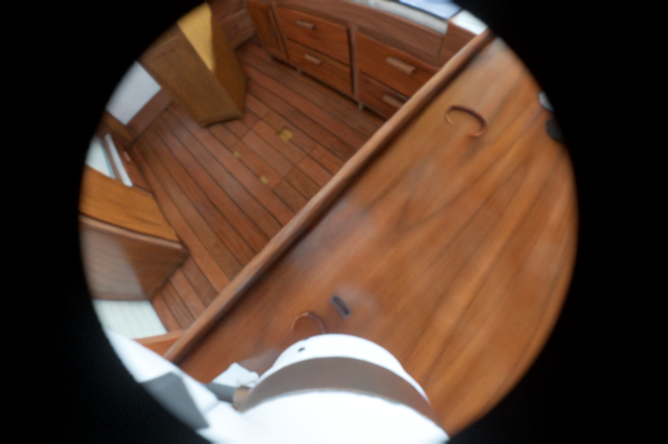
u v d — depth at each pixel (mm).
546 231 260
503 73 341
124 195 1069
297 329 277
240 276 276
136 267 1025
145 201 1236
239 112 1486
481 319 246
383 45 837
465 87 342
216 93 1309
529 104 316
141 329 1044
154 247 1047
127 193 1113
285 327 279
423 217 293
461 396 224
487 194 287
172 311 1217
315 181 1312
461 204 289
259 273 289
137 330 1014
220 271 1242
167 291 1258
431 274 271
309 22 1006
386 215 301
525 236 264
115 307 992
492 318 244
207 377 274
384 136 304
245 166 1425
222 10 1490
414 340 253
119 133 1550
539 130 300
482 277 260
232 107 1433
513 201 279
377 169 322
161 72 1082
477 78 344
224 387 93
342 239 301
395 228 294
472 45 331
